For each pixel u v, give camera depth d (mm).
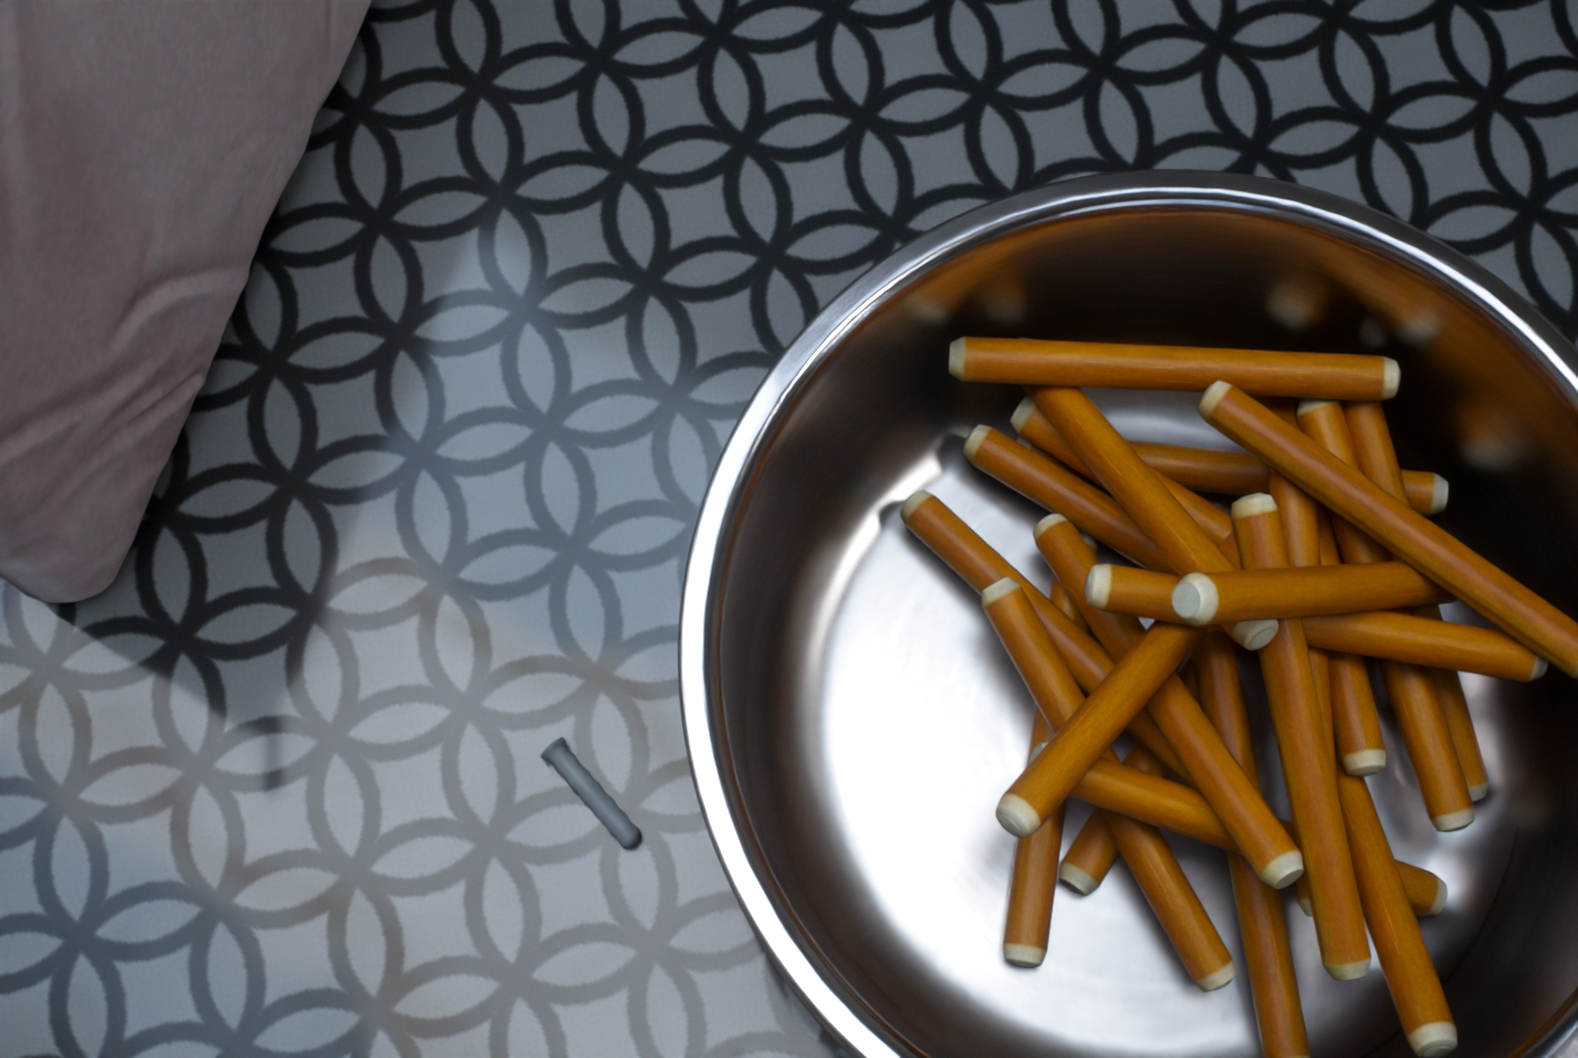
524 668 471
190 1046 446
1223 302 452
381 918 454
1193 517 447
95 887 456
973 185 507
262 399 491
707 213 505
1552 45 518
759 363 493
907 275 405
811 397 407
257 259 502
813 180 507
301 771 464
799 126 512
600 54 518
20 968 451
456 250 502
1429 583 422
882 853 446
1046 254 425
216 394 491
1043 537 449
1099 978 437
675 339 495
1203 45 518
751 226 504
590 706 468
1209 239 424
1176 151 509
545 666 471
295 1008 448
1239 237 421
